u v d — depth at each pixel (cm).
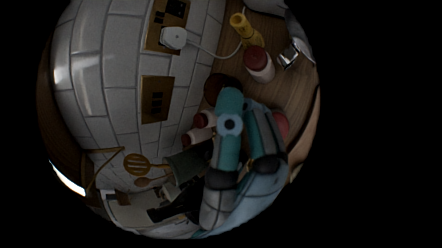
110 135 20.7
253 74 11.3
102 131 18.8
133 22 12.3
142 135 26.8
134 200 61.3
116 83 16.2
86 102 13.9
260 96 15.6
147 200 67.3
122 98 18.4
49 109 5.4
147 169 19.8
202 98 32.8
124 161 18.6
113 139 21.8
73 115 12.6
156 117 25.3
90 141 17.6
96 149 19.3
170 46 16.8
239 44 18.0
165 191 45.0
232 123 5.5
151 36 14.9
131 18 11.7
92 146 18.5
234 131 5.2
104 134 19.5
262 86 15.0
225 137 5.3
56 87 7.8
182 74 23.5
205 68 26.5
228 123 5.6
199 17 17.3
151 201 67.3
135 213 41.9
